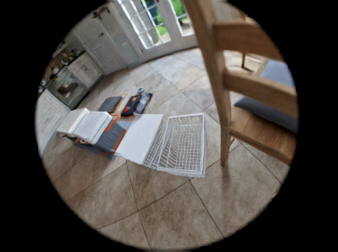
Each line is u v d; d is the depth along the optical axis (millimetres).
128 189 935
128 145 903
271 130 360
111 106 1872
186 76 1591
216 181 723
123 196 913
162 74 1917
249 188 619
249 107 391
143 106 1479
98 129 1078
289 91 162
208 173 773
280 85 177
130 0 1671
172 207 730
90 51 2868
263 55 150
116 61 2942
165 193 805
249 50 163
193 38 1978
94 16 1859
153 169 960
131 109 1604
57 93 2385
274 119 335
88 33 2403
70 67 2630
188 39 2020
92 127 1081
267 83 191
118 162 1160
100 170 1194
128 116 1582
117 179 1040
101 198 977
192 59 1821
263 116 361
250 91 232
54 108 2366
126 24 2068
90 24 2187
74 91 2735
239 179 673
